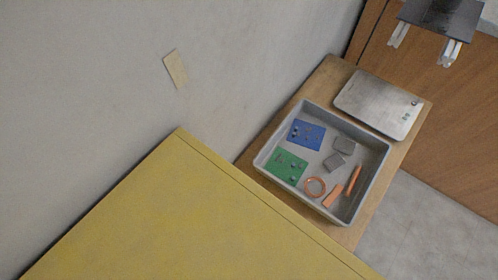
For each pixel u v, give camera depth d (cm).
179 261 29.0
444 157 121.2
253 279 28.0
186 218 31.3
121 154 32.9
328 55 91.5
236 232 30.4
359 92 80.6
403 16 65.2
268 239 29.9
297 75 77.5
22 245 28.0
